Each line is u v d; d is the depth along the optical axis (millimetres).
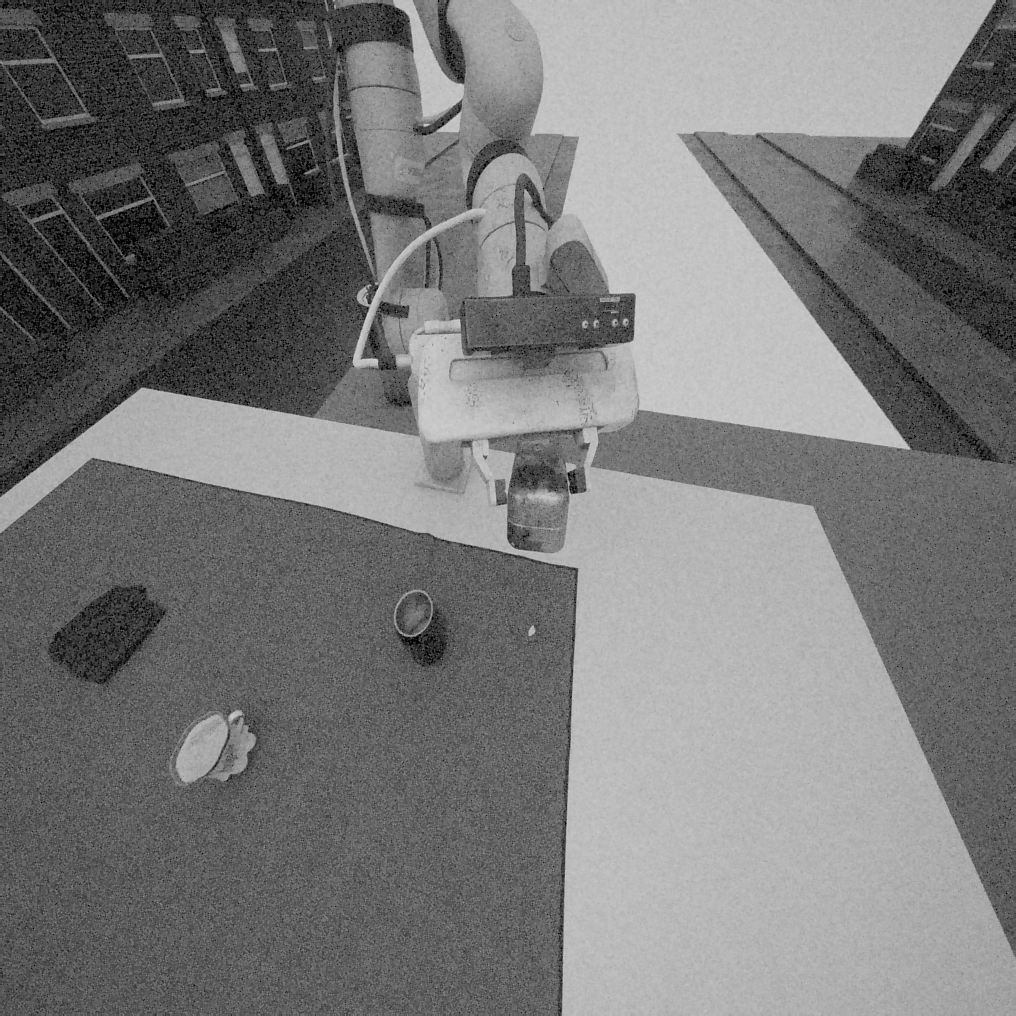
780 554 615
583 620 553
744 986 338
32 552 645
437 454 662
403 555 627
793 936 357
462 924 365
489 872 387
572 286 249
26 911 376
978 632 1393
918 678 1299
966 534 1661
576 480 270
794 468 1929
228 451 797
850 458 1966
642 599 571
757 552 619
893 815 410
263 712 484
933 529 1680
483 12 244
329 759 451
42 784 441
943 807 413
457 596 579
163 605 579
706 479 1894
